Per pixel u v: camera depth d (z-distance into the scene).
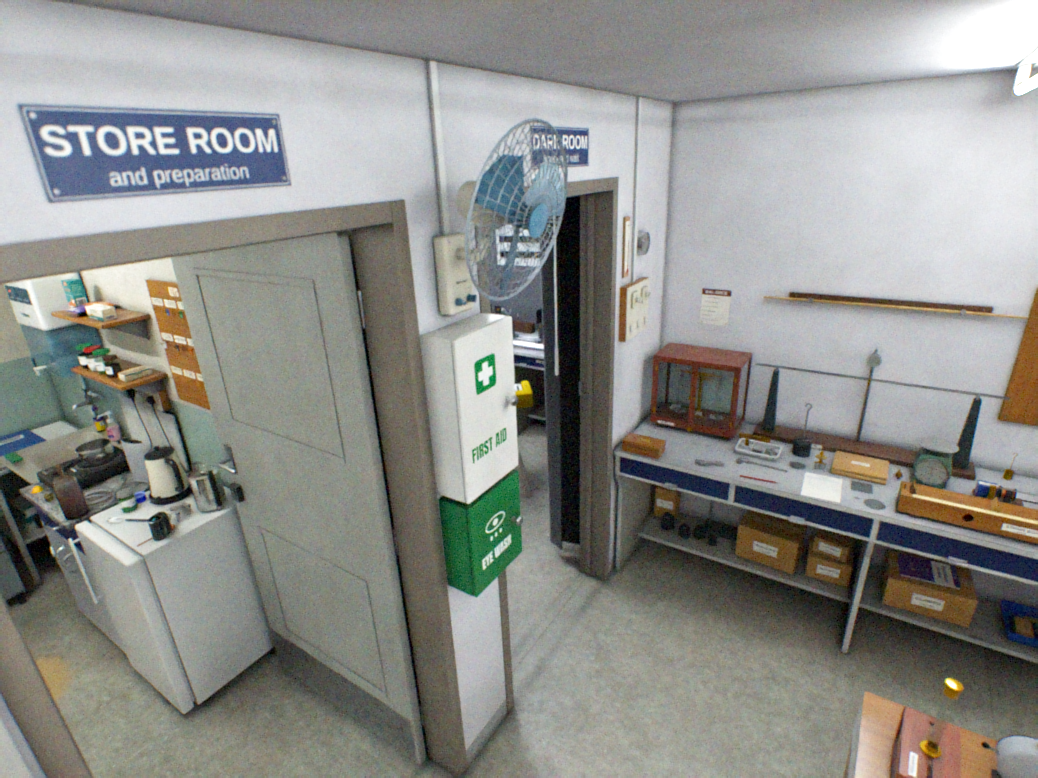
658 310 3.085
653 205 2.760
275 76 1.062
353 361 1.570
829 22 1.171
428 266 1.505
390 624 1.947
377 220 1.326
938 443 2.400
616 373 2.737
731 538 3.204
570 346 2.866
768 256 2.739
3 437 3.296
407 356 1.501
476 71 1.527
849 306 2.615
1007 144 2.131
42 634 2.940
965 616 2.518
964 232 2.291
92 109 0.833
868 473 2.460
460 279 1.547
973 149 2.190
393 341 1.512
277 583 2.365
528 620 2.879
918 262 2.412
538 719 2.358
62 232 0.831
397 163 1.352
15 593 3.121
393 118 1.317
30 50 0.764
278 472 2.031
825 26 1.208
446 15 0.978
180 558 2.275
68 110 0.809
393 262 1.413
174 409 2.678
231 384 2.009
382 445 1.695
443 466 1.653
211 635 2.451
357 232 1.449
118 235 0.890
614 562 3.208
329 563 2.039
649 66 1.630
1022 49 1.604
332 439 1.761
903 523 2.196
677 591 3.017
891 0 1.015
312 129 1.147
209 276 1.849
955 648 2.572
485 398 1.624
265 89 1.050
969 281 2.335
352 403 1.639
